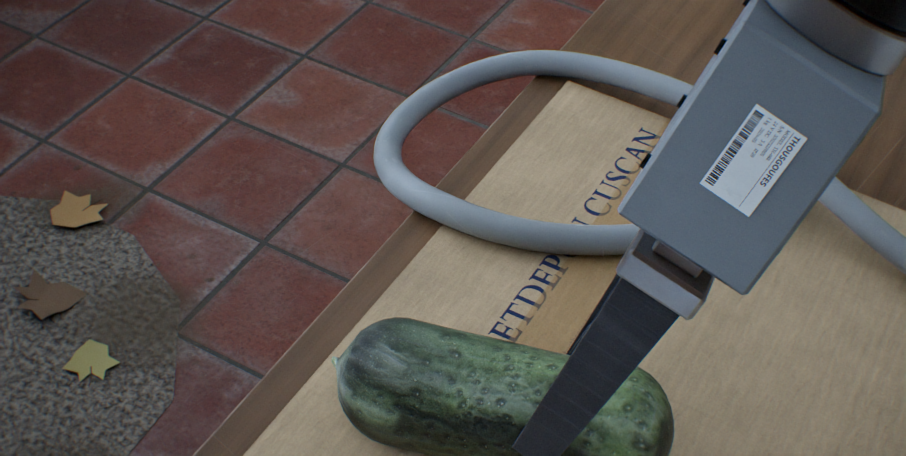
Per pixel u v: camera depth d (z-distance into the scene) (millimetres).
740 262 437
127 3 2158
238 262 1715
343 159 1894
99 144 1873
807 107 409
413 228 670
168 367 1566
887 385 609
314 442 556
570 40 815
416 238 665
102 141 1879
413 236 666
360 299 629
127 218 1760
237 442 557
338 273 1717
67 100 1946
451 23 2190
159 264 1699
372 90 2027
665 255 447
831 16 415
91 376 1543
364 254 1747
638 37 825
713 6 863
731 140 421
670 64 805
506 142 731
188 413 1517
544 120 742
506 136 735
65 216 1742
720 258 439
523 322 621
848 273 667
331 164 1883
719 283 653
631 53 810
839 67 415
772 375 608
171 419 1507
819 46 421
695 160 429
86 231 1732
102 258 1696
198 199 1802
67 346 1575
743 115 417
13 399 1504
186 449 1477
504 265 649
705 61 811
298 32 2131
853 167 743
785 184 421
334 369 588
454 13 2214
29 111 1918
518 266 649
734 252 437
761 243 432
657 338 461
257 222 1777
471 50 2134
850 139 408
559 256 658
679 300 444
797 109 410
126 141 1883
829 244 683
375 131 1952
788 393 600
